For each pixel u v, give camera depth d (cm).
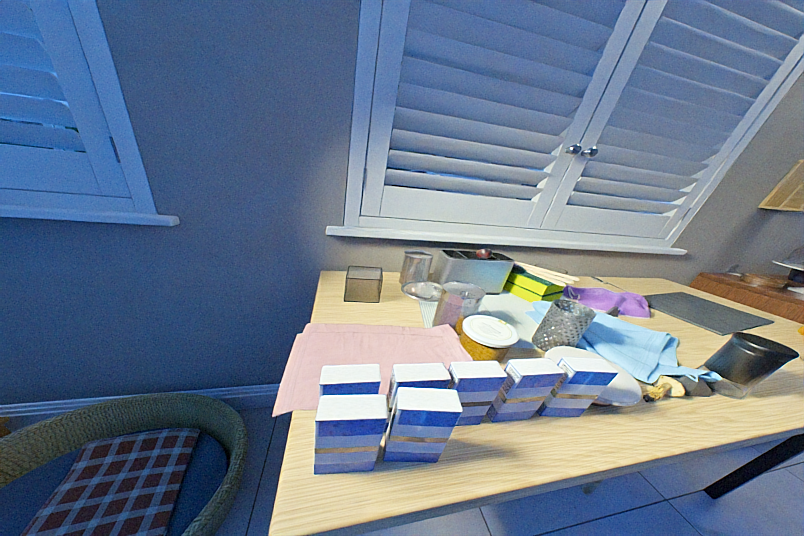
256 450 80.3
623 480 83.9
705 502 80.2
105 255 59.3
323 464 22.1
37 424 65.7
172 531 56.8
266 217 62.1
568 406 30.9
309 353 37.5
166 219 55.0
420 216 70.6
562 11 54.8
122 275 62.3
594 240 87.4
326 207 63.7
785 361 34.9
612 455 27.9
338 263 72.4
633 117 68.2
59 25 41.1
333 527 19.8
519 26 54.6
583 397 30.1
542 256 86.3
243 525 63.4
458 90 58.5
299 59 48.6
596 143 72.6
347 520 20.2
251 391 89.9
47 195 51.6
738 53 65.0
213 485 65.8
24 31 42.0
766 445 103.2
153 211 56.8
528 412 30.3
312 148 56.6
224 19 44.0
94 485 61.4
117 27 42.1
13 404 74.6
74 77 44.3
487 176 70.7
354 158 59.4
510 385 27.4
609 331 49.8
